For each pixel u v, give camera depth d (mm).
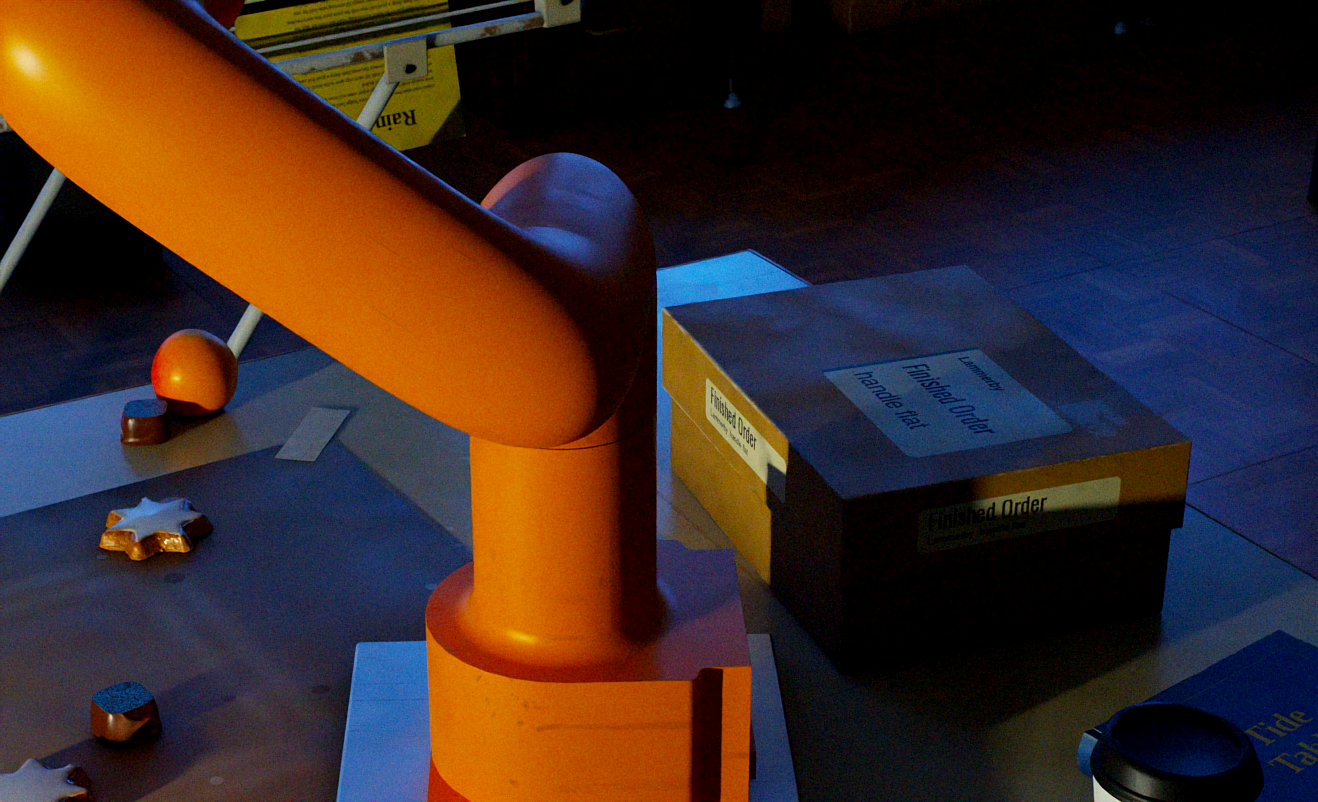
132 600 1246
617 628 1032
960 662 1195
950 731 1139
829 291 1369
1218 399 3275
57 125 840
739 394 1250
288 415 1450
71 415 1448
